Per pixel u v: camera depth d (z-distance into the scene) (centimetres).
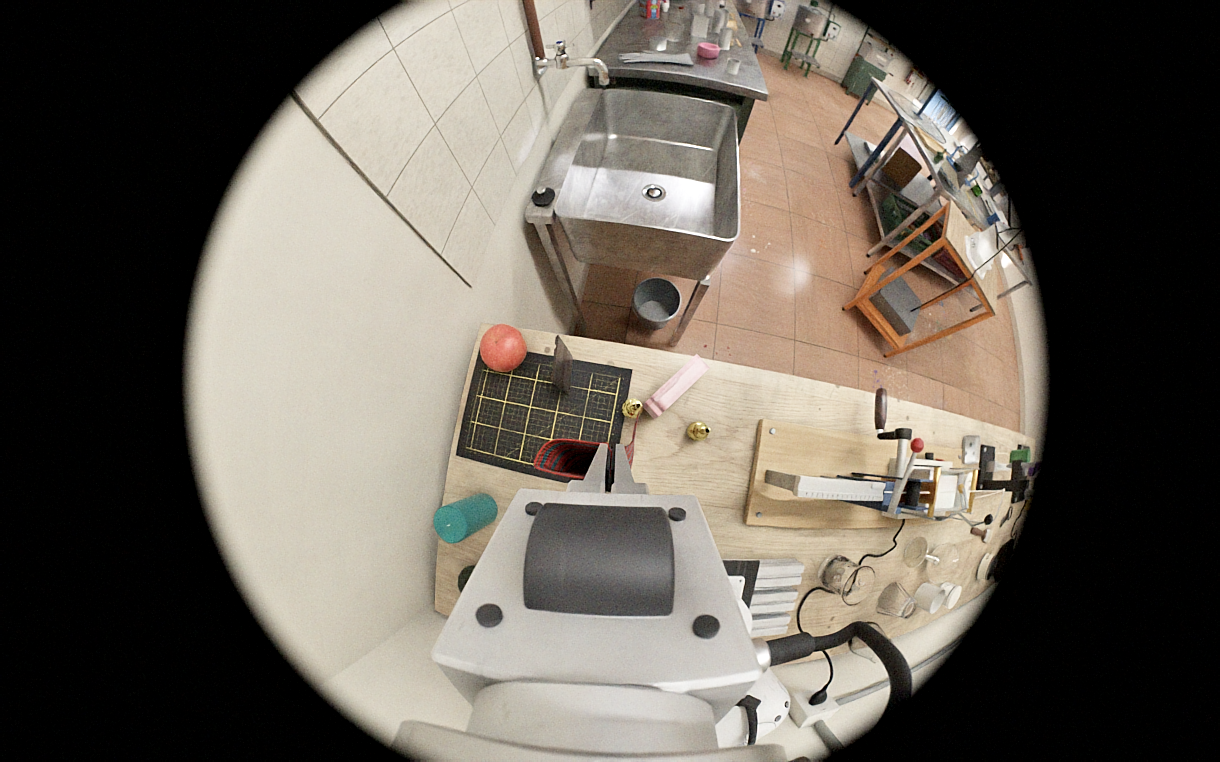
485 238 54.9
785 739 21.1
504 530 8.2
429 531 50.8
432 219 38.4
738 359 145.3
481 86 35.7
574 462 26.2
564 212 72.0
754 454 50.6
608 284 154.3
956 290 98.1
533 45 41.1
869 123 186.4
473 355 55.4
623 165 91.2
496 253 61.9
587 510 7.3
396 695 21.7
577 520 6.8
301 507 22.1
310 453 24.2
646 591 5.6
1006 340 140.6
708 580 6.5
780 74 198.2
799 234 157.9
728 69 70.9
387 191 28.0
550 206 65.6
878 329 133.9
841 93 196.7
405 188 30.8
